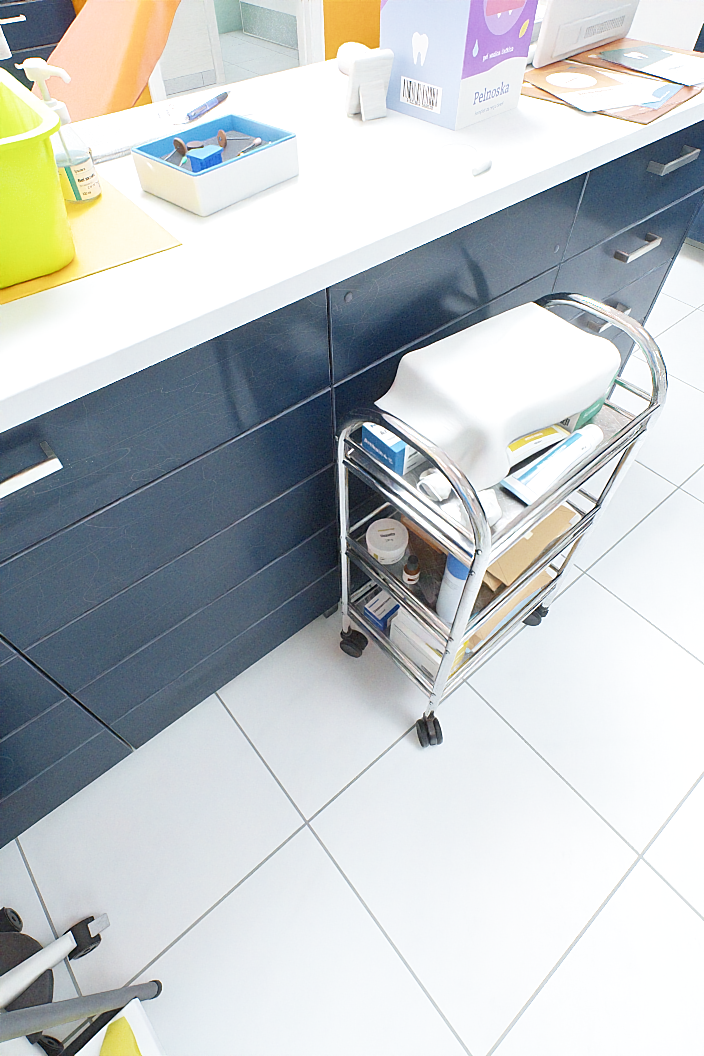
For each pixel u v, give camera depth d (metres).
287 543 0.925
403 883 1.008
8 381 0.472
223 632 0.971
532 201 0.781
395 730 1.174
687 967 0.932
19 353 0.496
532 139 0.794
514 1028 0.888
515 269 0.860
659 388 0.764
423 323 0.793
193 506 0.717
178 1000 0.913
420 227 0.648
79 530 0.619
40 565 0.614
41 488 0.554
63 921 0.979
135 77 1.611
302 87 0.949
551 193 0.799
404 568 0.905
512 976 0.927
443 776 1.118
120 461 0.597
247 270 0.580
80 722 0.856
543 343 0.763
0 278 0.546
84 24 1.730
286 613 1.085
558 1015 0.897
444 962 0.939
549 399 0.699
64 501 0.582
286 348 0.651
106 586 0.704
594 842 1.044
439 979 0.925
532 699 1.211
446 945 0.953
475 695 1.218
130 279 0.571
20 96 0.535
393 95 0.858
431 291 0.760
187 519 0.725
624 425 0.815
